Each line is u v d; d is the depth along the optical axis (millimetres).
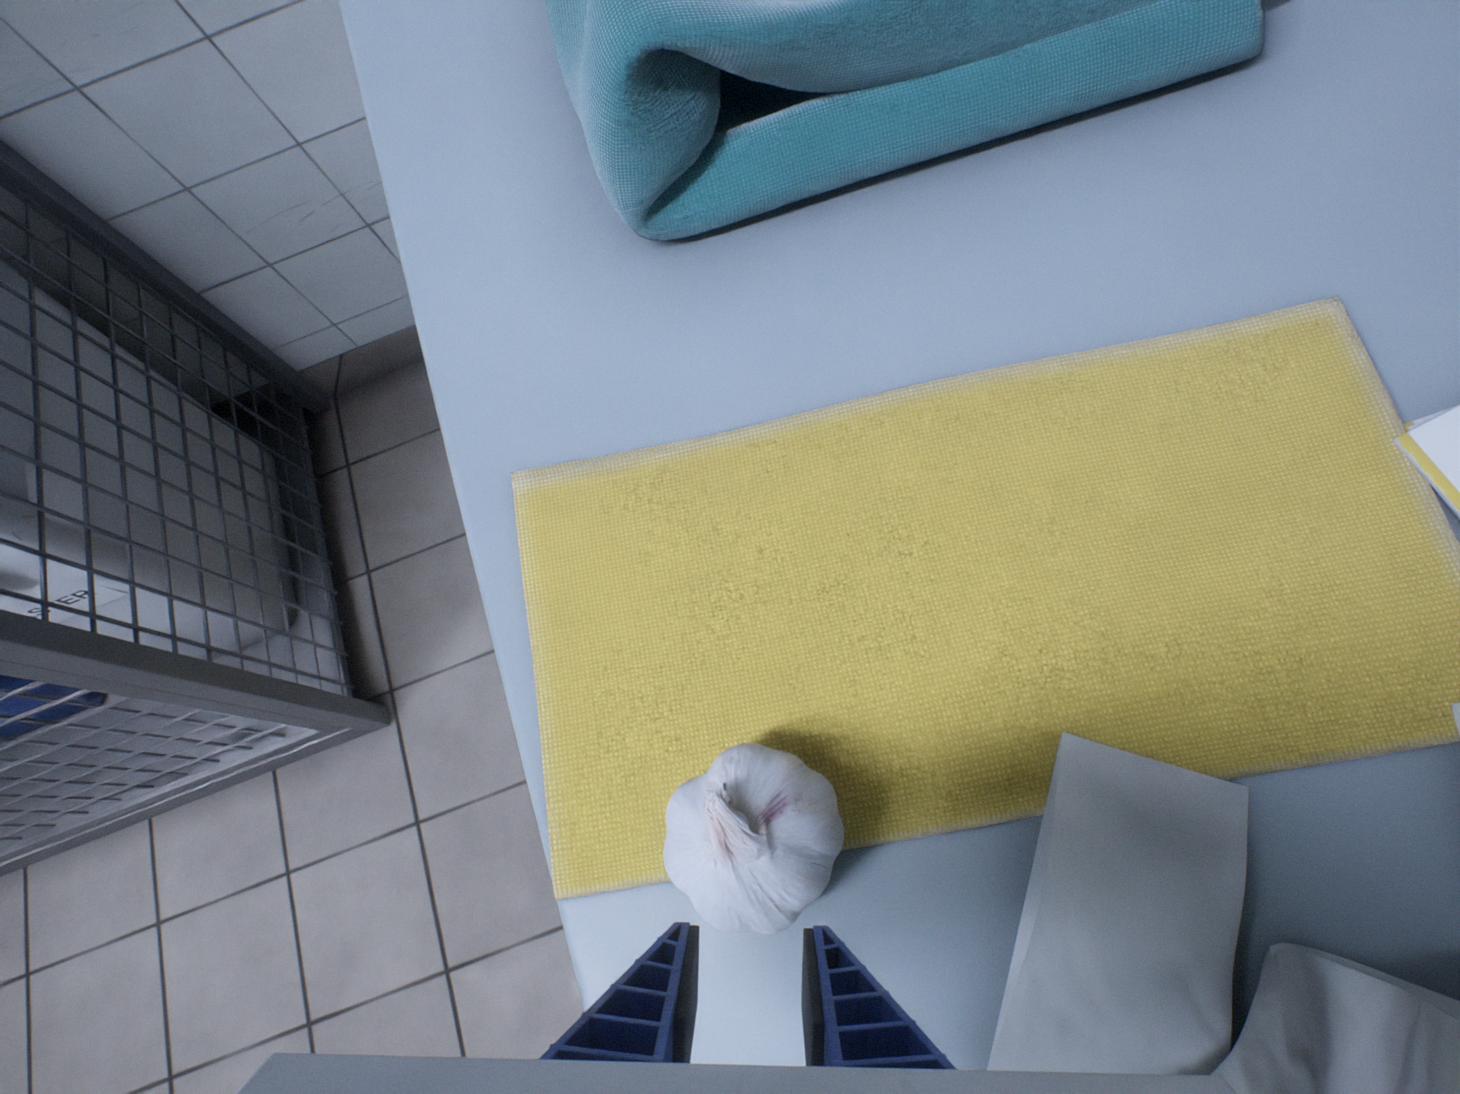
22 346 920
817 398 312
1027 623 273
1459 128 313
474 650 1272
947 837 258
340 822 1213
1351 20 335
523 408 328
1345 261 302
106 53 879
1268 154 320
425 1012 1114
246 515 1125
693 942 162
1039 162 333
